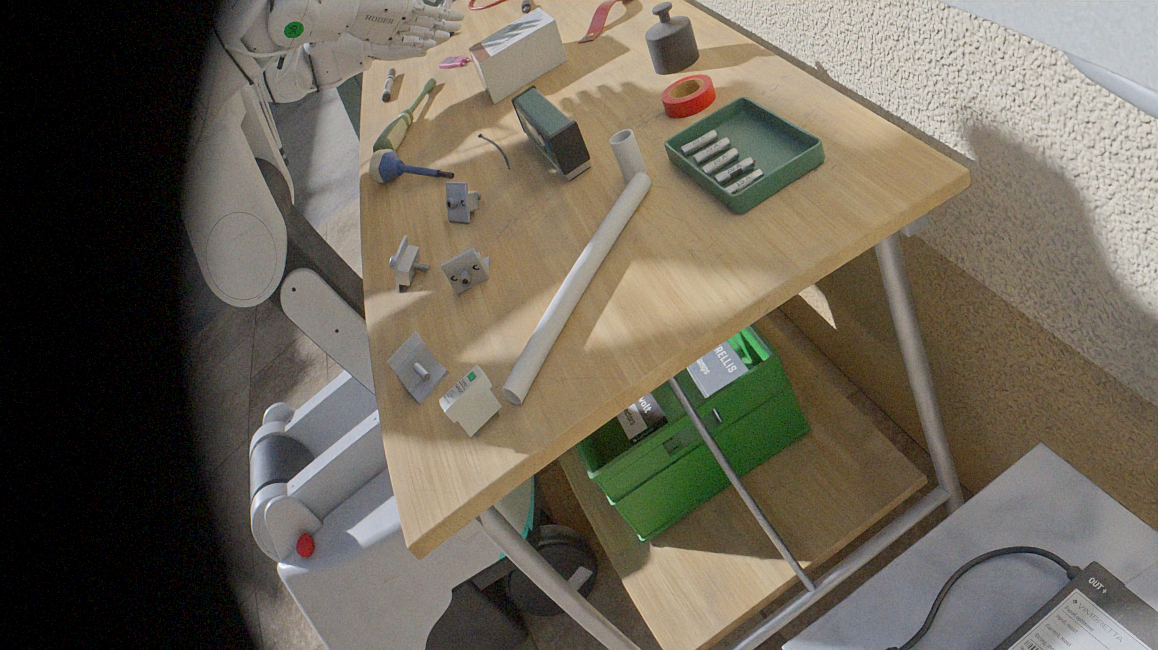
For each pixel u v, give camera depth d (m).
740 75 0.835
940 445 1.005
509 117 0.822
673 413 1.136
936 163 0.693
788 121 0.715
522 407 0.496
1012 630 0.640
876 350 1.276
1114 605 0.626
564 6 1.085
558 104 0.830
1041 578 0.677
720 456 0.873
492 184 0.714
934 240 0.906
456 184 0.655
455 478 0.445
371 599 0.771
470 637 0.910
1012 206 0.748
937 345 1.067
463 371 0.520
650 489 0.940
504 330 0.554
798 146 0.716
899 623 0.643
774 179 0.660
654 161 0.720
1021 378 0.930
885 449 1.103
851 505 1.035
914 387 0.927
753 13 0.964
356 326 0.789
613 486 0.890
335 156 2.351
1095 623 0.614
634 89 0.836
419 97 0.881
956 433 1.204
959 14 0.650
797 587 1.176
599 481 0.871
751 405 1.013
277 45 0.519
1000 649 0.598
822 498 1.042
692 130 0.725
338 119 2.629
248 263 0.590
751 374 0.984
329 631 0.749
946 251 0.898
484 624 0.926
